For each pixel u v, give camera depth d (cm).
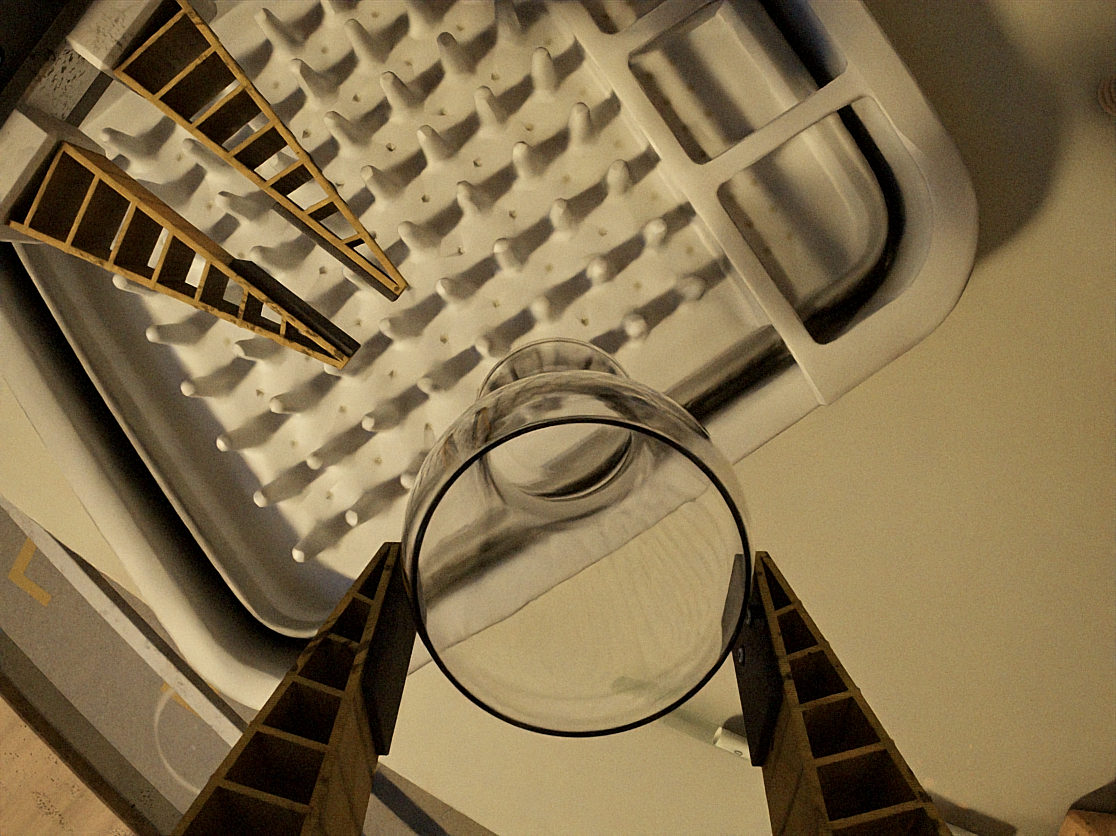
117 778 50.3
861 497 37.8
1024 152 36.6
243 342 31.0
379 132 33.1
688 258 33.2
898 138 29.6
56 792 47.7
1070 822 37.4
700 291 30.4
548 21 32.6
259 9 30.0
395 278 17.1
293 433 34.1
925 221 30.1
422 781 39.1
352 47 32.9
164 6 15.2
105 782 49.0
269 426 34.1
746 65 32.7
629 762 38.8
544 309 30.5
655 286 33.3
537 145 33.0
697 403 32.4
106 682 132.4
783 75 31.1
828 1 29.0
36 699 49.9
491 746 38.9
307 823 9.5
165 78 17.1
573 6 29.9
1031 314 37.1
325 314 33.2
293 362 33.9
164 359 34.2
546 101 32.8
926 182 29.4
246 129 33.3
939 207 29.4
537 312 30.6
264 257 30.7
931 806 9.6
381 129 33.1
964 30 36.4
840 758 10.3
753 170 33.0
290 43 32.3
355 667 11.8
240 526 34.7
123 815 48.1
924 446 37.6
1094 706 38.2
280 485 32.7
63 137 15.4
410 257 33.4
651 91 32.8
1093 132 36.5
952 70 36.5
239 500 34.6
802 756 10.4
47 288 31.7
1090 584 37.8
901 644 38.2
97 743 51.3
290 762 10.9
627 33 29.8
